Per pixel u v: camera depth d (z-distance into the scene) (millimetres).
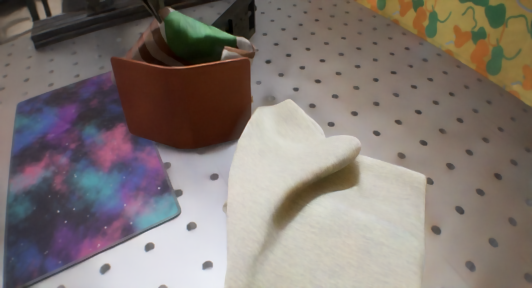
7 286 296
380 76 593
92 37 700
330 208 342
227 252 310
